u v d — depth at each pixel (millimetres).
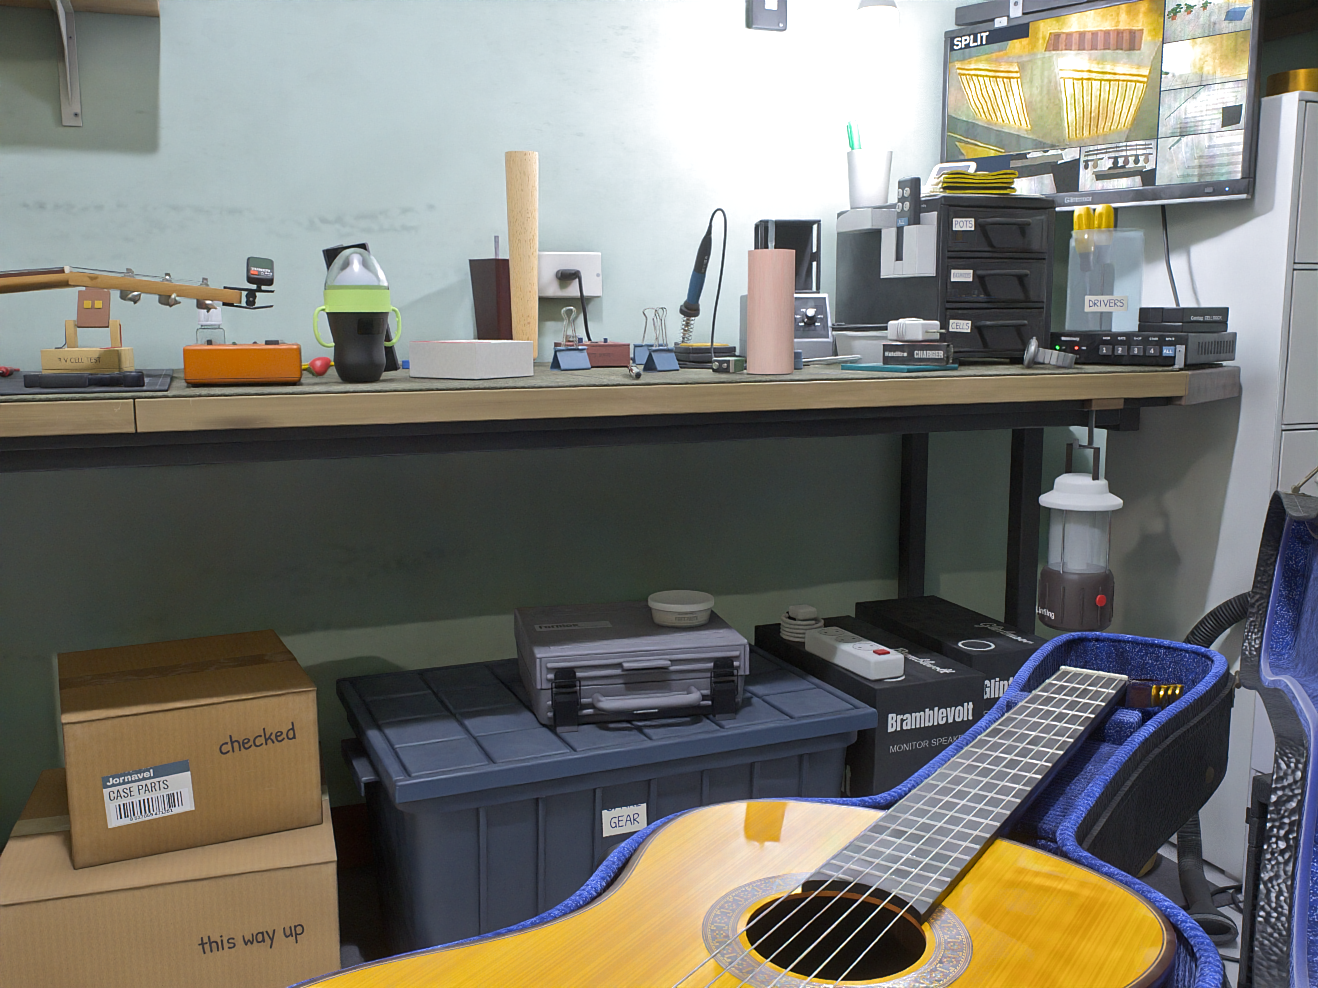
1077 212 1777
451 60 1826
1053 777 793
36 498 1711
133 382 1243
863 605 1986
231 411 1209
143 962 1318
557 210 1915
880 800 773
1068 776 839
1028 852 673
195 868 1343
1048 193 1980
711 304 2028
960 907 611
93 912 1295
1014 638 1782
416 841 1384
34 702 1747
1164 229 1897
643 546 2045
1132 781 842
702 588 2095
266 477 1816
